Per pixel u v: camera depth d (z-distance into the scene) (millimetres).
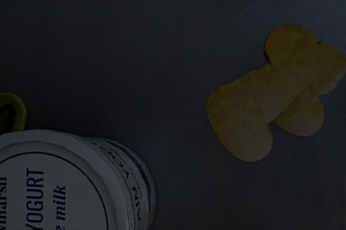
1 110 505
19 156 380
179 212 482
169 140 482
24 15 504
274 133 465
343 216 456
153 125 484
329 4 454
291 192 464
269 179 467
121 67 489
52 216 377
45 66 502
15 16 506
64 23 498
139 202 417
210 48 474
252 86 459
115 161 407
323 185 459
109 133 492
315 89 449
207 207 477
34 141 377
